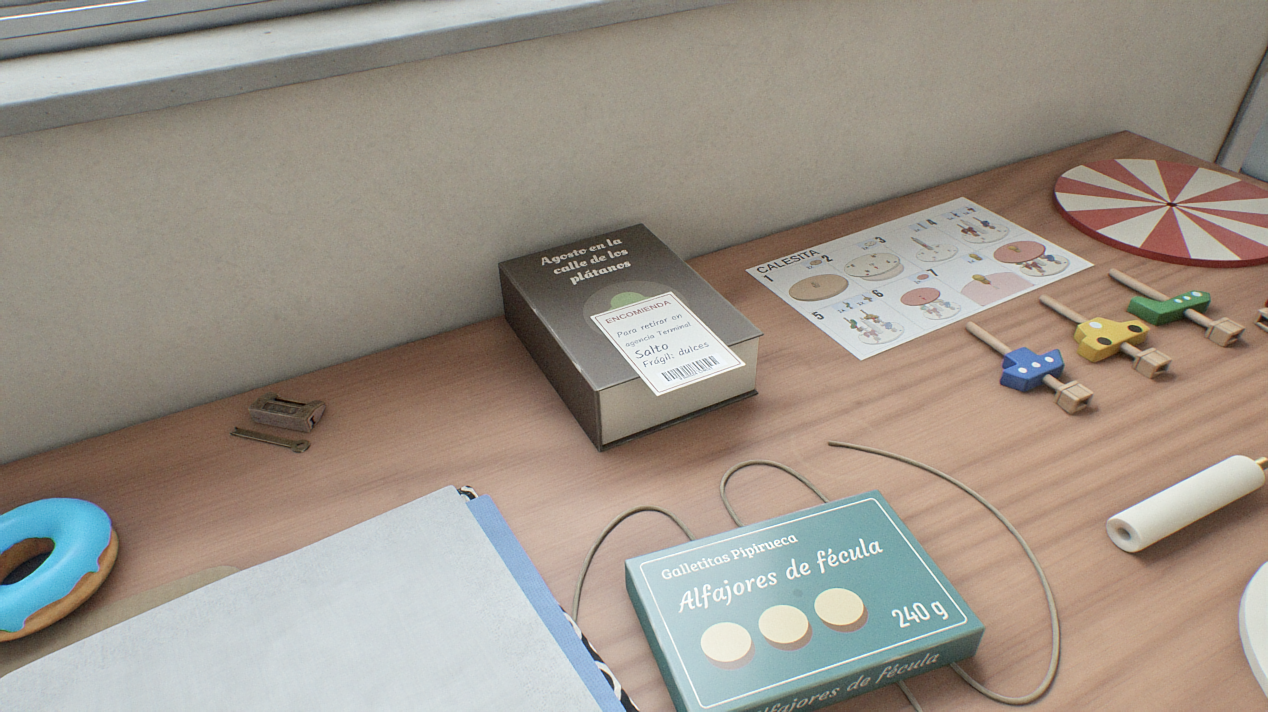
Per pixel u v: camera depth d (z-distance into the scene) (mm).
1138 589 511
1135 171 923
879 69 816
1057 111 969
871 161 880
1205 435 612
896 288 772
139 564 549
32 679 480
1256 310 729
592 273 698
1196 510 535
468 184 687
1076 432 618
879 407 646
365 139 629
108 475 614
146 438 644
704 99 745
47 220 562
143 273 609
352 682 471
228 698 466
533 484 594
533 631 497
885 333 719
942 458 602
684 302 661
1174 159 960
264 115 588
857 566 496
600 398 592
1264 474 581
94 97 516
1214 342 696
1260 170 2479
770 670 445
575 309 658
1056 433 618
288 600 518
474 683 471
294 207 633
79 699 469
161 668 482
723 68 736
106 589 534
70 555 511
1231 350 687
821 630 463
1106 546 536
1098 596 508
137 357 641
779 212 861
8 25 557
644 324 638
